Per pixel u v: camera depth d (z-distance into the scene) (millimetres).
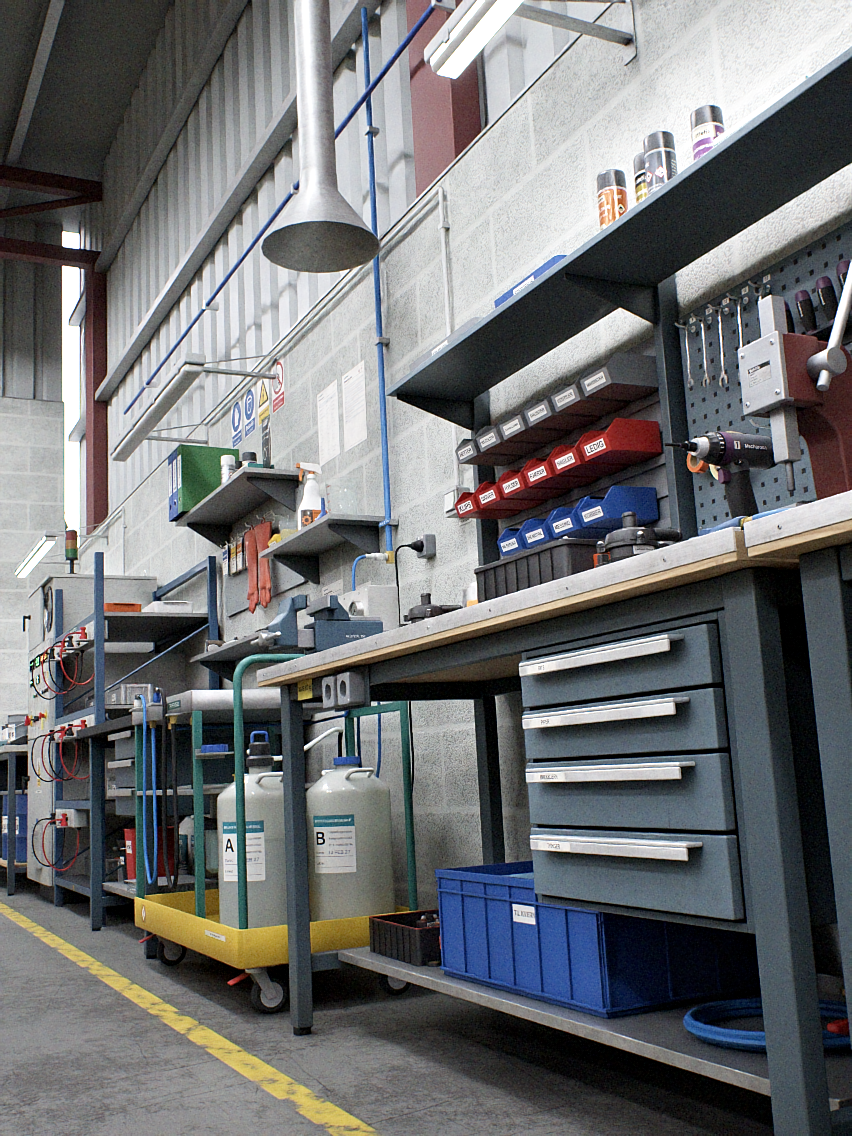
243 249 6174
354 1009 3159
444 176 3779
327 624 2946
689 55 2685
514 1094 2266
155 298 7786
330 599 2931
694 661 1574
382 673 2497
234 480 4861
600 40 3008
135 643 6789
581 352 3043
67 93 8564
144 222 8143
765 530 1394
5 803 7794
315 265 4093
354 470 4372
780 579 1520
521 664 1914
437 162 3831
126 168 8733
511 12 2626
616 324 2909
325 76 3970
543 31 3479
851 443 1828
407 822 3358
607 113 2970
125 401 8595
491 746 3233
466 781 3527
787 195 2269
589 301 2743
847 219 2244
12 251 9063
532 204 3285
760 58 2473
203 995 3478
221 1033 2945
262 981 3152
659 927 2086
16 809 7460
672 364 2646
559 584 1789
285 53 5630
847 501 1282
